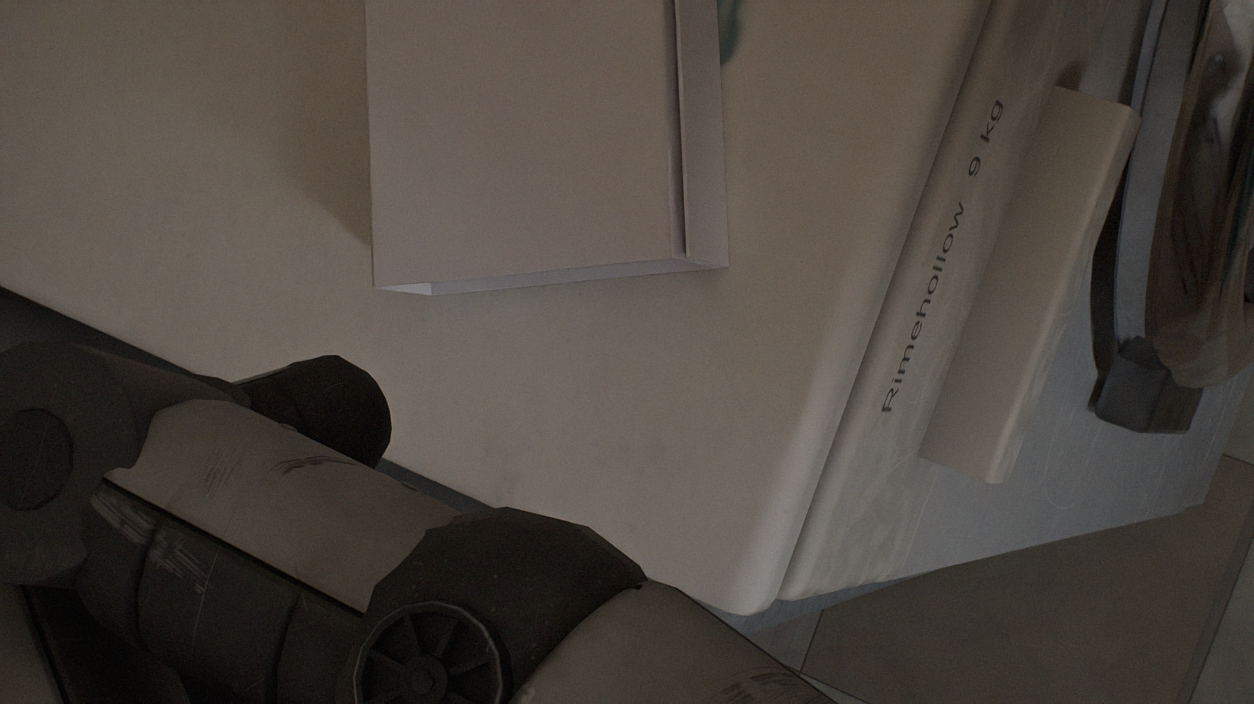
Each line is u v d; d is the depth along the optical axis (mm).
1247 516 1380
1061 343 746
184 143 601
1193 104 681
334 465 207
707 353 515
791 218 507
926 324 549
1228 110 682
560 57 503
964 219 545
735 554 508
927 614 1483
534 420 538
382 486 205
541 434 537
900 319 527
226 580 197
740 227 513
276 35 587
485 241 510
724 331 513
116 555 203
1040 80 565
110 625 210
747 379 510
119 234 610
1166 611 1402
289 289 579
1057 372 759
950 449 586
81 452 208
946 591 1477
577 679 180
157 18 608
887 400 541
